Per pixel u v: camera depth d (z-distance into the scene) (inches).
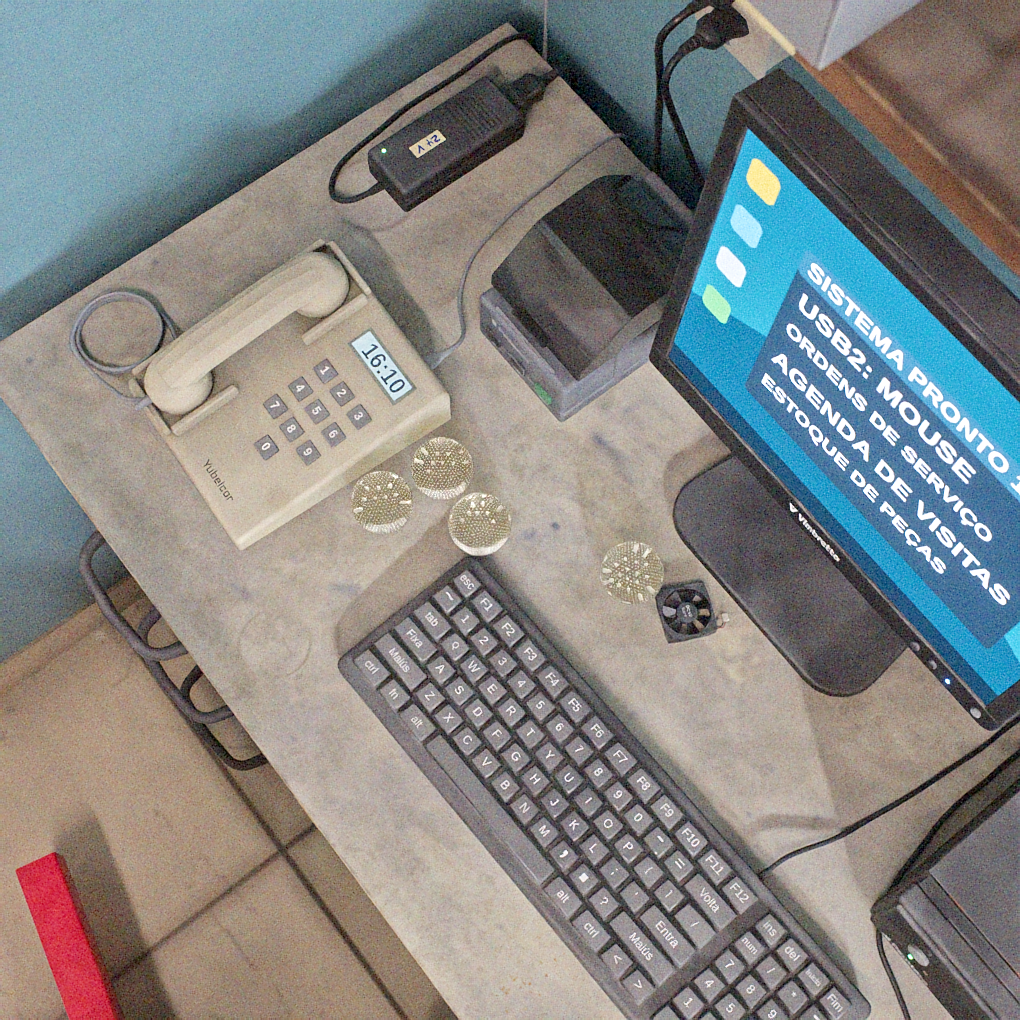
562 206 51.31
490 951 42.57
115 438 47.93
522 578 46.53
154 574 46.34
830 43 23.81
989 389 33.34
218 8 46.54
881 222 33.59
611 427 48.41
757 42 42.99
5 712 74.60
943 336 33.60
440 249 50.62
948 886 39.98
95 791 73.31
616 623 46.08
